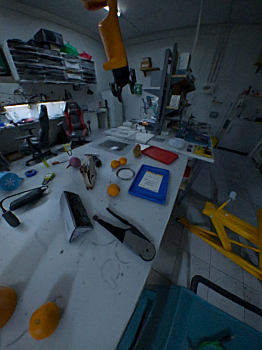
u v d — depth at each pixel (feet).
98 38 8.993
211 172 6.357
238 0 3.733
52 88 7.855
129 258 0.944
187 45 7.788
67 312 0.647
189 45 7.721
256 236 1.948
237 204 4.382
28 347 0.481
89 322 0.614
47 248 0.979
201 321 0.629
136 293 0.750
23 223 1.165
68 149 2.411
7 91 5.853
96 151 2.751
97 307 0.681
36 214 1.270
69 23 6.747
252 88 7.035
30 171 1.936
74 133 7.946
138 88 11.686
